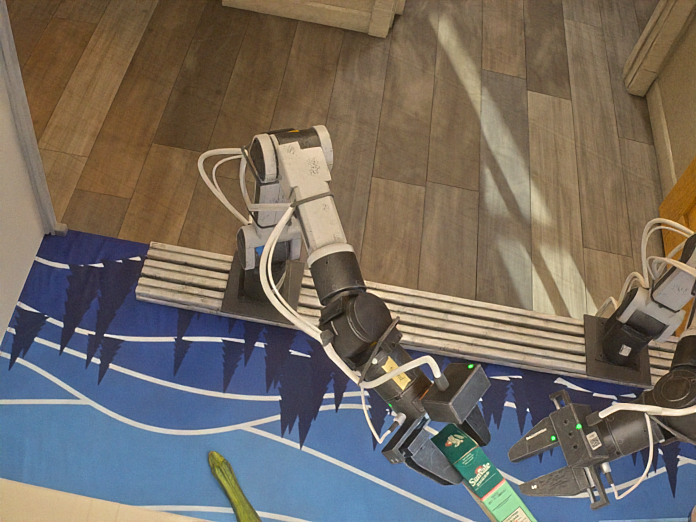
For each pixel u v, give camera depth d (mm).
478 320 1408
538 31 3143
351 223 2425
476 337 1408
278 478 1216
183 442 1222
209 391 1279
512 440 1319
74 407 1221
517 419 1343
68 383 1242
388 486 1238
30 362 1250
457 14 3112
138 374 1273
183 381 1281
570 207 2618
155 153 2453
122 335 1308
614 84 3036
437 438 978
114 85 2591
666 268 2540
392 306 1394
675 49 2829
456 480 909
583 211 2618
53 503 317
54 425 1198
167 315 1344
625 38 3231
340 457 1253
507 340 1401
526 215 2563
